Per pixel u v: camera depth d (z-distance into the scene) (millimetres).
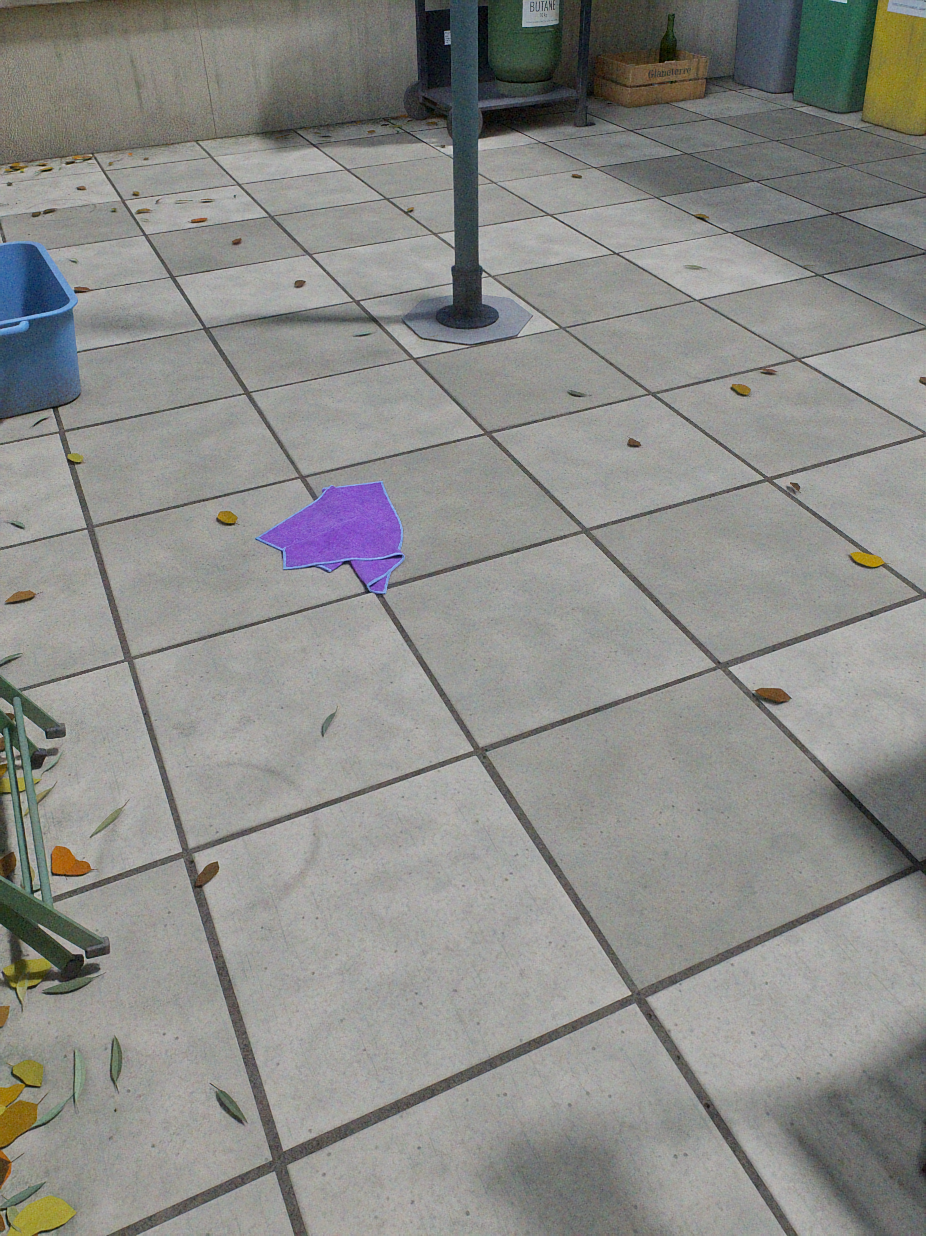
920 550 1730
